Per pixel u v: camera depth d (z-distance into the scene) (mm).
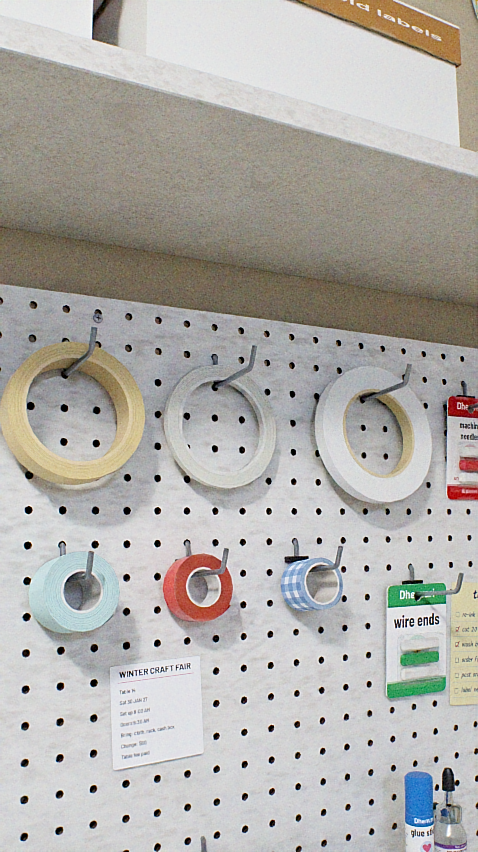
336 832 683
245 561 669
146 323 649
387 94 541
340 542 717
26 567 582
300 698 680
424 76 562
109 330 633
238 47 481
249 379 676
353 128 492
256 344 697
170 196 569
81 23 433
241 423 681
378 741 714
